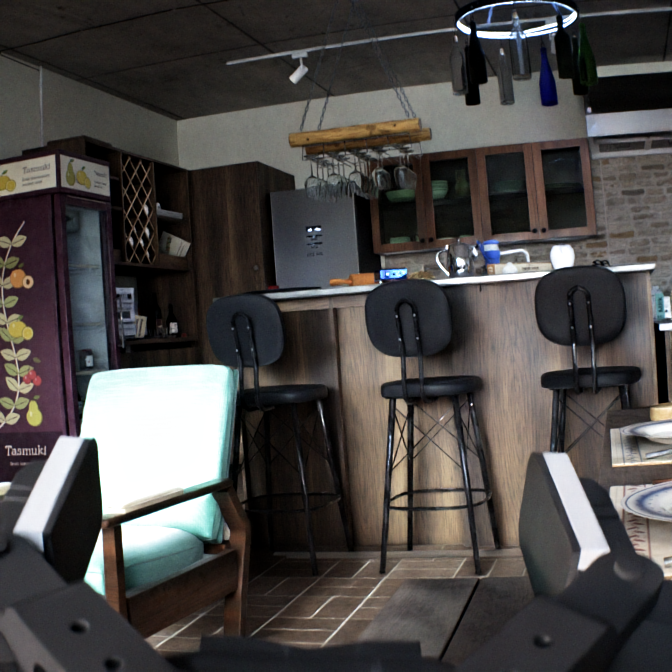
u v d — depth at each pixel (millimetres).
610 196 6694
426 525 4216
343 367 4301
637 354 3884
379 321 3669
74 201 4921
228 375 3047
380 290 3636
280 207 6697
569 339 3478
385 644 133
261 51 5912
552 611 130
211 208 6695
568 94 6755
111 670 115
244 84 6695
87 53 5571
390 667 127
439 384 3691
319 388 3993
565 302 3447
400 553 4070
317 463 4351
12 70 5429
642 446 1446
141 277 6815
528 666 119
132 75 6177
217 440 2965
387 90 7142
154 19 5088
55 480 168
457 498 4172
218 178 6673
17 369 4893
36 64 5656
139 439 3060
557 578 162
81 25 5036
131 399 3120
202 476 2930
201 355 6751
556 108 6785
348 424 4303
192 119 7607
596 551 154
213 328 3868
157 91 6661
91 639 120
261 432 4423
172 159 7537
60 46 5363
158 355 6119
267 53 5968
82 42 5343
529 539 185
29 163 4837
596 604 139
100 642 120
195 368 3077
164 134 7418
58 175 4787
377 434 4267
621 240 6683
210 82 6558
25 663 127
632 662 147
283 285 6709
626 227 6667
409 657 129
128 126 6847
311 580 3744
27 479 175
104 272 5304
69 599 127
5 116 5359
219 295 6697
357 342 4279
